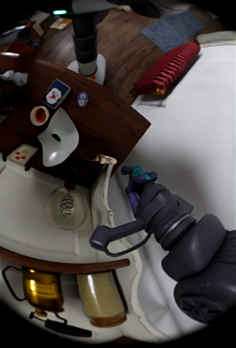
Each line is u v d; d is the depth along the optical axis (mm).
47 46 368
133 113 334
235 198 190
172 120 559
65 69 185
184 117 485
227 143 259
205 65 365
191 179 363
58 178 397
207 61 340
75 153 363
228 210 197
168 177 462
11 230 128
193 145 400
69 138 299
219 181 261
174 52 486
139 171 117
